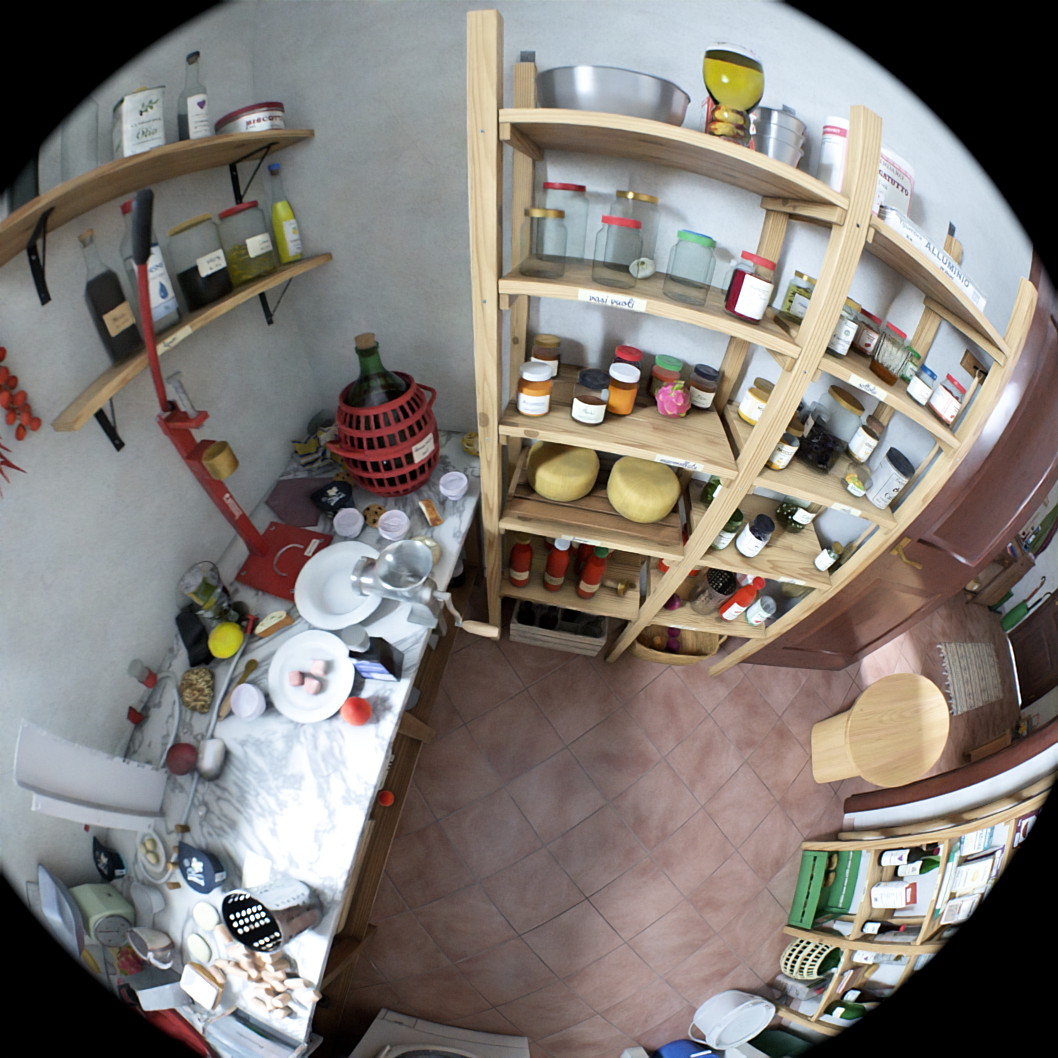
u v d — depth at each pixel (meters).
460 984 0.623
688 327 0.690
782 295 0.539
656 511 0.830
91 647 0.409
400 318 0.842
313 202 0.576
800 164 0.278
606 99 0.220
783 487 0.598
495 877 0.965
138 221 0.160
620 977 0.612
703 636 1.525
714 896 0.808
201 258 0.397
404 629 0.713
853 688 1.298
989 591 1.199
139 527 0.544
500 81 0.207
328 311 0.846
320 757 0.541
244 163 0.414
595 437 0.656
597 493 0.944
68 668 0.337
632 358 0.699
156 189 0.255
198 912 0.253
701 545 0.793
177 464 0.626
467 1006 0.539
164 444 0.576
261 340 0.780
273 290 0.746
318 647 0.670
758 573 0.822
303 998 0.181
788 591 1.263
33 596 0.267
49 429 0.274
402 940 0.754
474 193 0.347
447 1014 0.499
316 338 0.925
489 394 0.621
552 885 0.938
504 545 1.566
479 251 0.418
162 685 0.576
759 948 0.544
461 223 0.615
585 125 0.245
